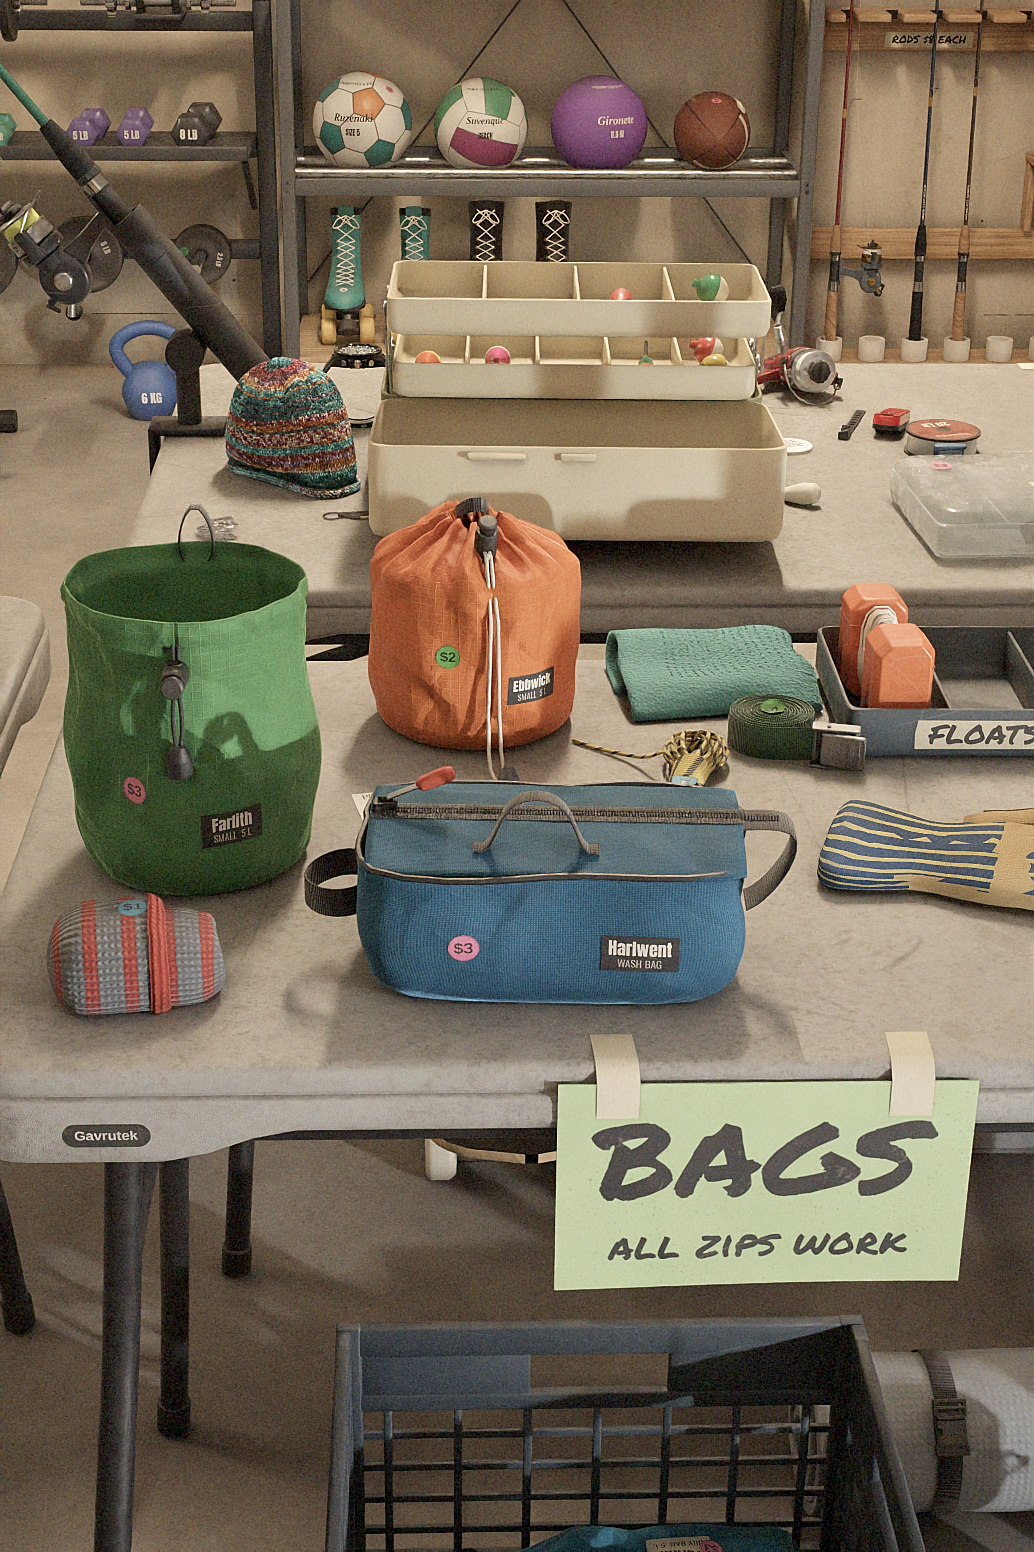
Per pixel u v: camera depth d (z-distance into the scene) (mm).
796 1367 1839
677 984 1307
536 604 1606
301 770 1441
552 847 1304
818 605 1975
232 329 2323
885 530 2108
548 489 1958
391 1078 1268
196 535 2077
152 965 1293
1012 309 5478
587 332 1967
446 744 1643
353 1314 2232
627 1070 1271
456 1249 2328
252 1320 2222
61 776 1606
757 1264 1321
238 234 5343
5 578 4109
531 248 5379
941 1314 2241
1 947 1383
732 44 5201
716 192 4903
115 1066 1264
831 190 5346
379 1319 2225
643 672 1733
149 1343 2189
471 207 5072
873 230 5340
